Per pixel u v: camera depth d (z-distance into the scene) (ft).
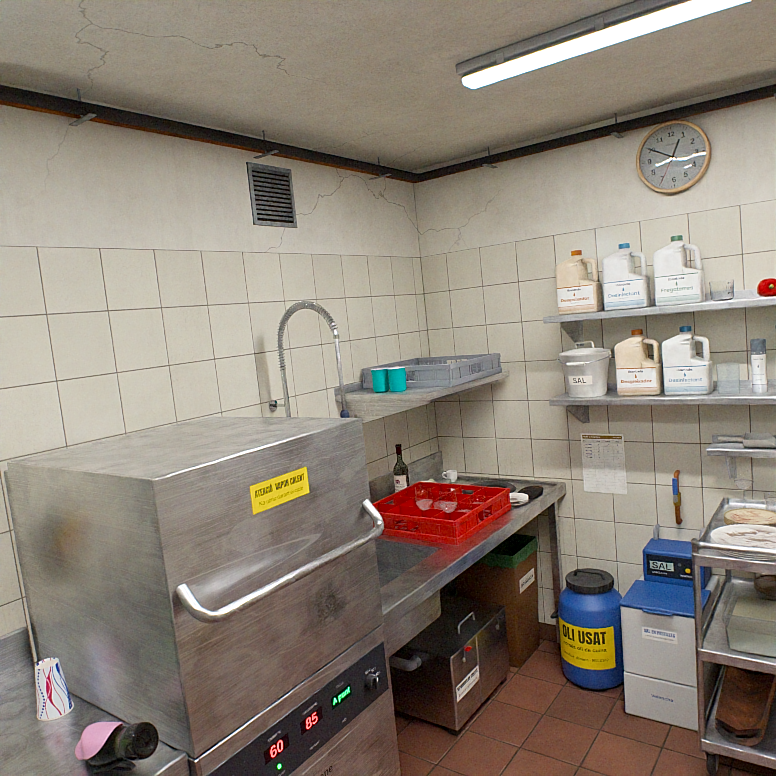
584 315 9.248
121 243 6.956
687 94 8.585
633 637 8.819
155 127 6.929
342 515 5.989
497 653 9.873
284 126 8.298
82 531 5.090
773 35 6.743
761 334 8.696
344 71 6.681
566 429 10.559
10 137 6.029
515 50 6.368
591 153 9.685
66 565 5.346
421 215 11.593
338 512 5.945
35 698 5.633
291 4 5.161
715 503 9.357
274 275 8.788
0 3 4.628
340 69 6.616
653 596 8.915
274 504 5.298
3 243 5.972
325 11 5.340
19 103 5.813
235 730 4.933
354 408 9.819
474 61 6.640
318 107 7.710
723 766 7.799
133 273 7.067
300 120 8.125
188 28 5.373
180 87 6.629
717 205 8.787
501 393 11.165
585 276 9.583
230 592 4.910
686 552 9.150
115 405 6.863
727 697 8.005
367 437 10.368
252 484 5.114
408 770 8.381
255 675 5.090
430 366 9.416
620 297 9.080
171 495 4.509
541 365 10.655
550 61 6.343
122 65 5.941
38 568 5.682
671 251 8.577
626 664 8.934
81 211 6.594
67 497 5.156
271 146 8.274
